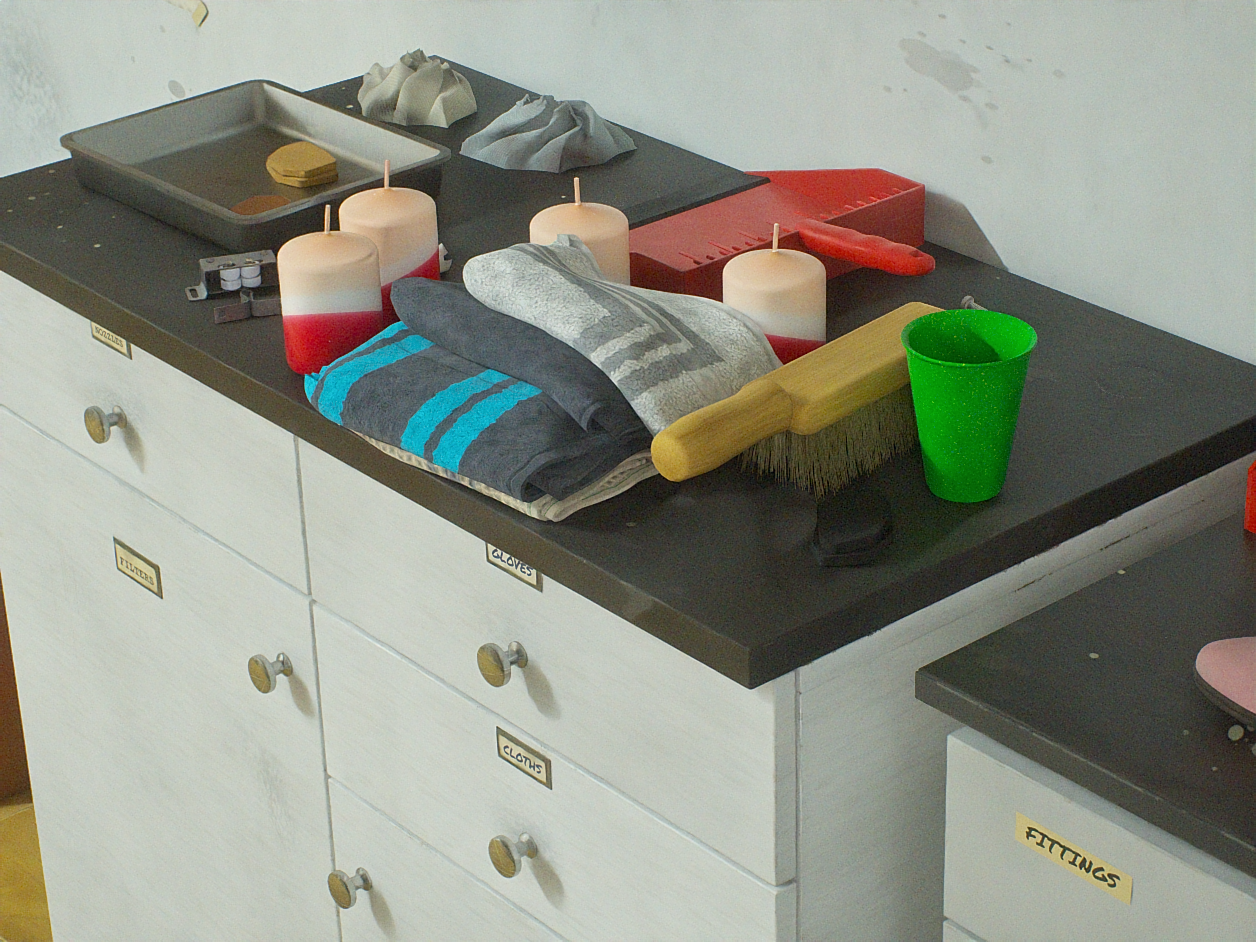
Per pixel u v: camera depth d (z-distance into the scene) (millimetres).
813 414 1819
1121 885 1584
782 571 1766
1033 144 2138
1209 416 1943
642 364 1877
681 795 1822
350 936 2236
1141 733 1590
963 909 1699
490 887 2051
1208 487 1933
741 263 1969
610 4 2472
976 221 2209
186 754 2361
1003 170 2170
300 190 2354
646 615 1753
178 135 2447
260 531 2144
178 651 2313
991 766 1638
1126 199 2083
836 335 2078
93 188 2372
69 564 2422
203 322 2129
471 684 1978
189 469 2201
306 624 2134
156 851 2467
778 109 2346
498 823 2008
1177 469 1903
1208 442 1916
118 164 2316
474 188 2359
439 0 2665
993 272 2173
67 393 2323
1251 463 1957
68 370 2309
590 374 1875
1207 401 1964
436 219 2101
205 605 2251
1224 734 1587
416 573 1988
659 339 1898
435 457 1856
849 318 2104
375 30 2762
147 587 2318
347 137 2413
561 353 1886
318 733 2172
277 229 2228
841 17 2255
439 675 2007
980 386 1788
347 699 2121
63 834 2613
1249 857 1495
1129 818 1579
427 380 1903
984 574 1804
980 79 2159
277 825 2274
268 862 2306
